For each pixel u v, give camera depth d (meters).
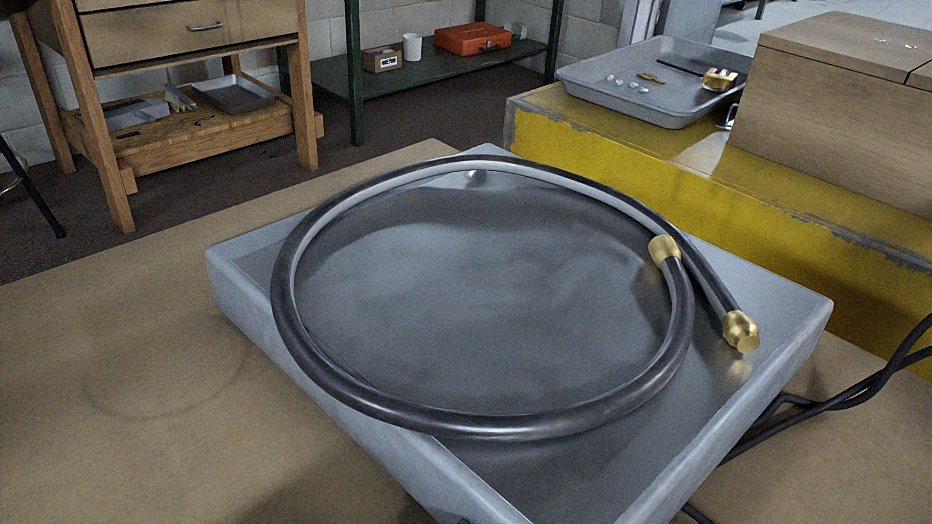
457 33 3.290
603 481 0.315
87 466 0.379
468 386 0.362
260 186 2.445
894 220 0.640
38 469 0.376
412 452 0.337
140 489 0.369
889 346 0.620
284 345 0.413
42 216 2.191
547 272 0.458
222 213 0.617
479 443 0.330
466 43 3.203
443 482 0.324
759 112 0.729
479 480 0.312
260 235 0.478
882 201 0.668
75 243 2.073
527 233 0.500
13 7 2.096
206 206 2.304
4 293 0.503
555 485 0.311
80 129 2.215
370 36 3.331
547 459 0.324
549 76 3.525
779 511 0.381
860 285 0.618
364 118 3.031
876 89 0.636
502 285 0.442
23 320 0.479
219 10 2.010
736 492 0.390
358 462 0.392
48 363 0.445
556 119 0.808
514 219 0.516
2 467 0.376
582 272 0.460
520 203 0.538
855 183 0.681
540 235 0.498
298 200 0.645
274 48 2.979
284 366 0.428
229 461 0.388
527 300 0.430
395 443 0.348
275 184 2.464
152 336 0.473
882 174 0.659
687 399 0.363
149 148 2.158
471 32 3.319
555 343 0.396
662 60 1.023
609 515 0.300
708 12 3.654
